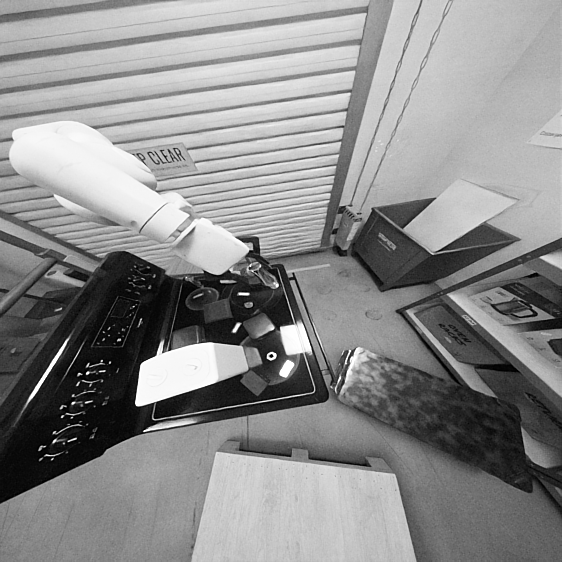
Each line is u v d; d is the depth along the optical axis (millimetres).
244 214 1415
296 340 569
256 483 827
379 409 822
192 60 672
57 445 294
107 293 477
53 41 592
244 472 855
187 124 844
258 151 1002
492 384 980
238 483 833
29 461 273
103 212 179
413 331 1359
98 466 1013
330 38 675
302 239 1848
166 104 771
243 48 665
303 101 836
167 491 922
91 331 410
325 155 1090
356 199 1506
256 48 670
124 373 439
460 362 1097
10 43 583
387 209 1411
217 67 700
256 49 672
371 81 833
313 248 2045
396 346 1297
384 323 1425
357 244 1783
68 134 242
